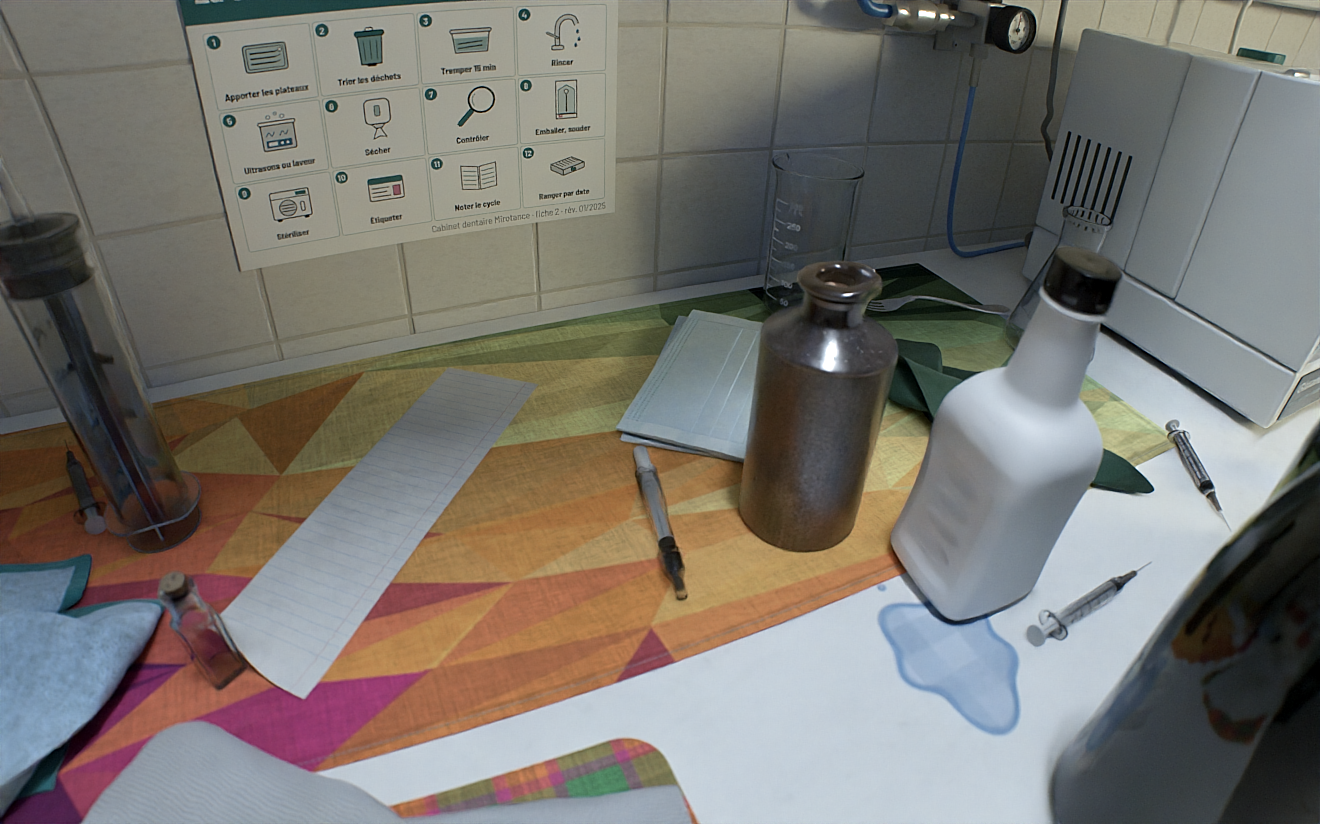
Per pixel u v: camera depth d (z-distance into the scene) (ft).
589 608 1.187
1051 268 0.929
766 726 1.023
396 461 1.458
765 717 1.036
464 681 1.050
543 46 1.634
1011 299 2.283
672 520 1.370
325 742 0.937
